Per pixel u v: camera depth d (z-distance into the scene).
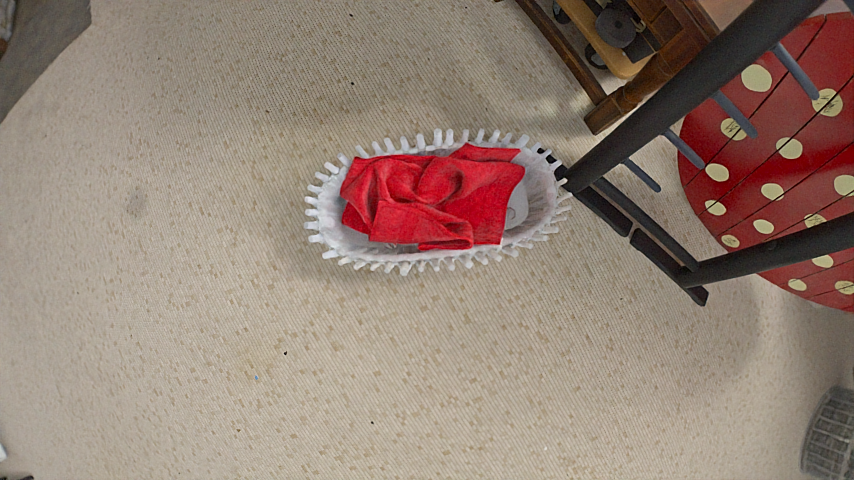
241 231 0.693
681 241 0.697
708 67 0.313
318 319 0.673
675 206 0.707
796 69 0.238
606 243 0.696
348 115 0.724
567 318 0.676
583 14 0.627
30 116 0.731
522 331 0.673
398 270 0.686
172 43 0.752
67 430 0.612
